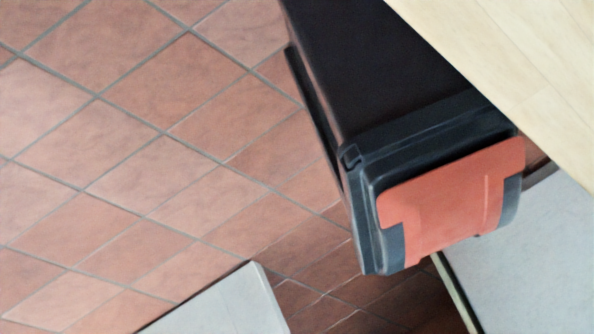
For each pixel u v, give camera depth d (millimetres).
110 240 2571
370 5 1899
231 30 2136
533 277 2919
